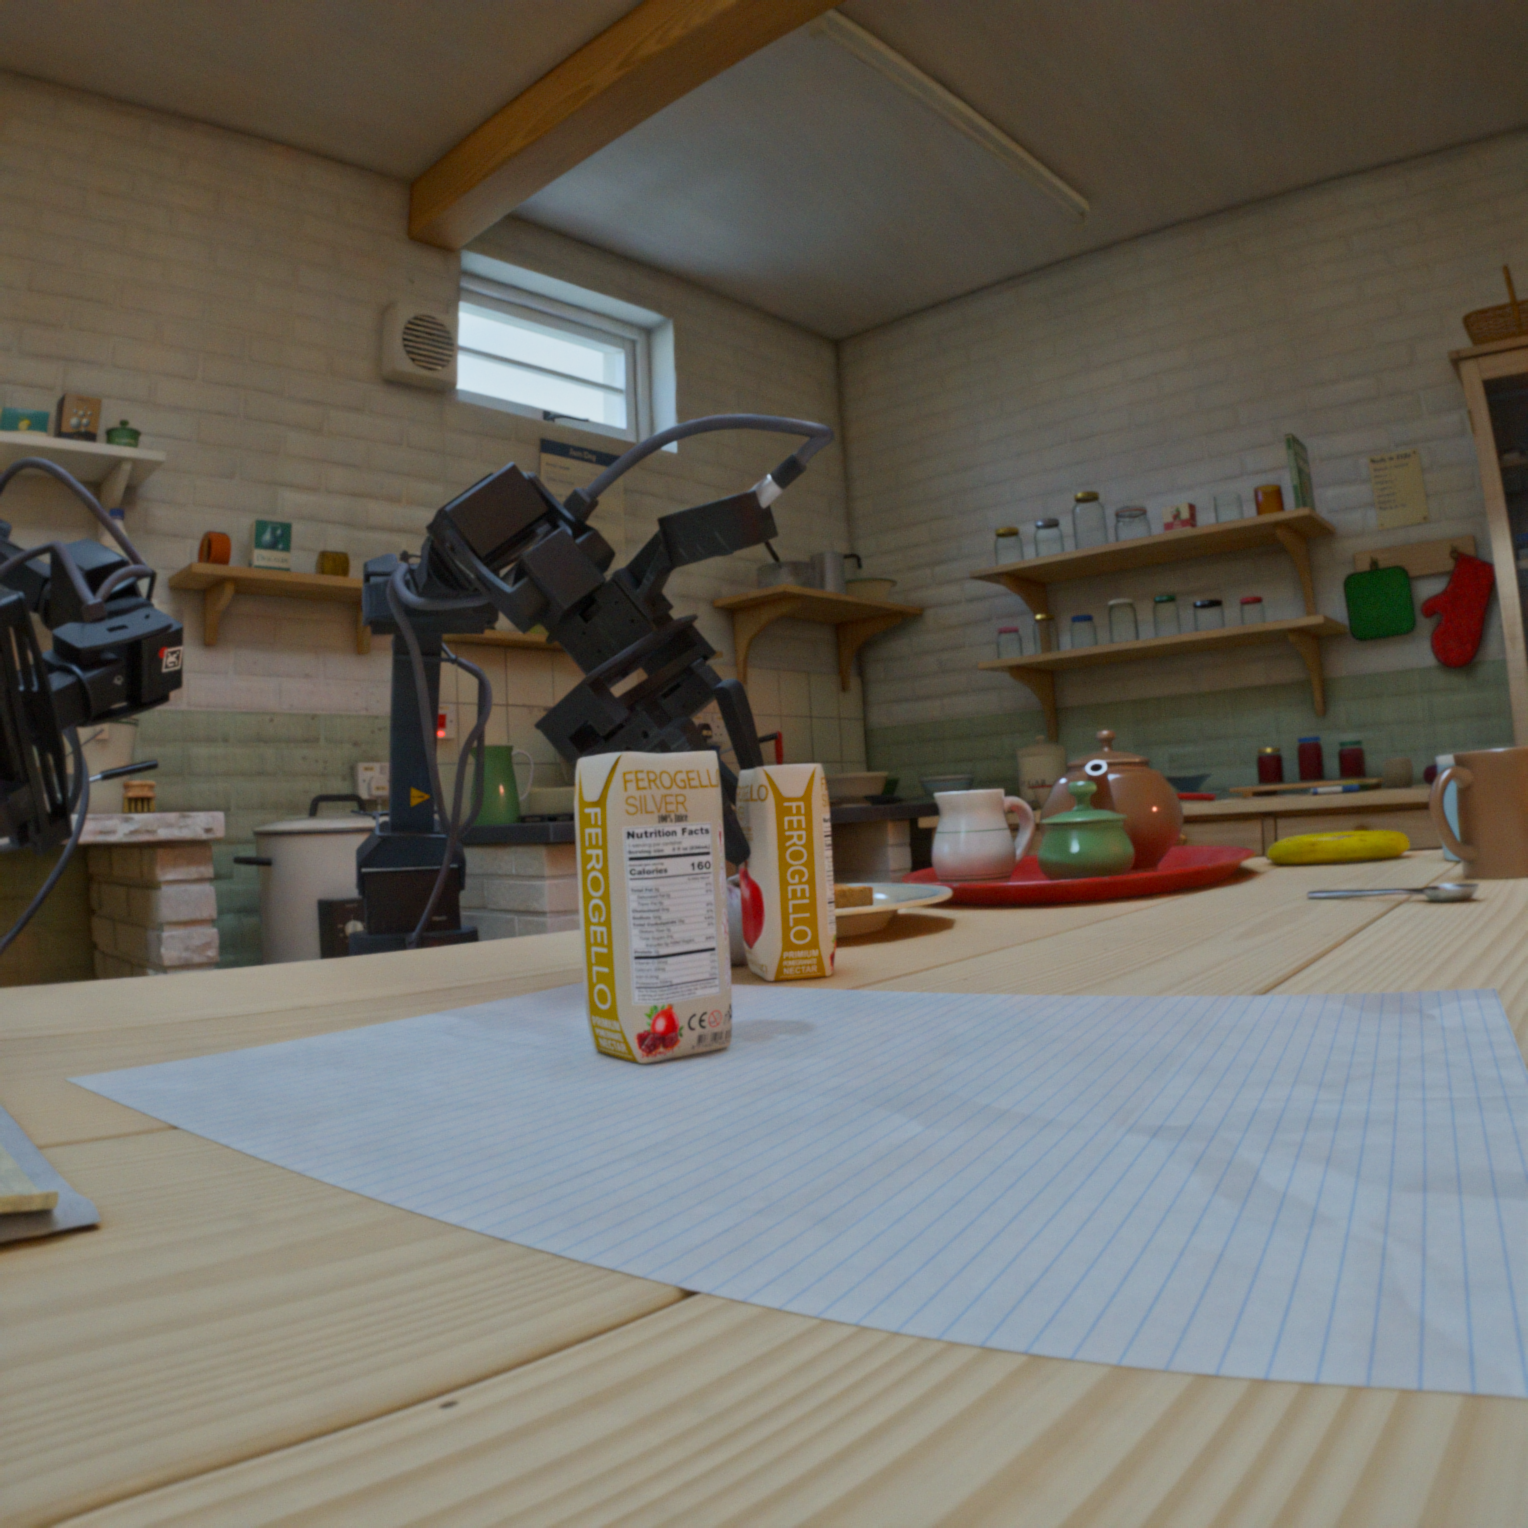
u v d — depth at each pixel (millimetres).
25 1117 276
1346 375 2776
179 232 2245
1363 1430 111
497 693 2836
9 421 1841
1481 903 577
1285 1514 98
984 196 2993
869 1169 243
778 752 3482
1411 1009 339
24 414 1863
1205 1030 352
